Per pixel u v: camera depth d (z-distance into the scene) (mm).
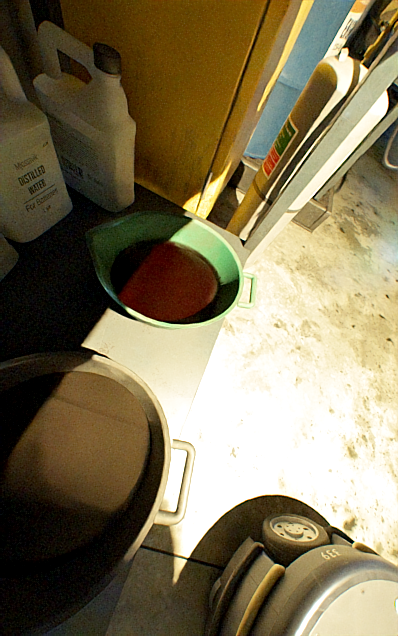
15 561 277
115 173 492
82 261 506
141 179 693
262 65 409
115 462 350
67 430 346
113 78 364
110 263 494
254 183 669
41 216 467
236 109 475
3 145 331
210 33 395
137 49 442
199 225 545
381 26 396
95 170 488
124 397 391
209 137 535
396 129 884
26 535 288
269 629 358
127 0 392
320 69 440
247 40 388
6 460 310
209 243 570
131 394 397
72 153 480
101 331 457
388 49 311
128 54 453
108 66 349
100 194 543
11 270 447
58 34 352
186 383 471
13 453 315
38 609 239
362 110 369
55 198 476
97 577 258
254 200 685
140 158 636
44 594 254
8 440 319
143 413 391
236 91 454
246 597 421
